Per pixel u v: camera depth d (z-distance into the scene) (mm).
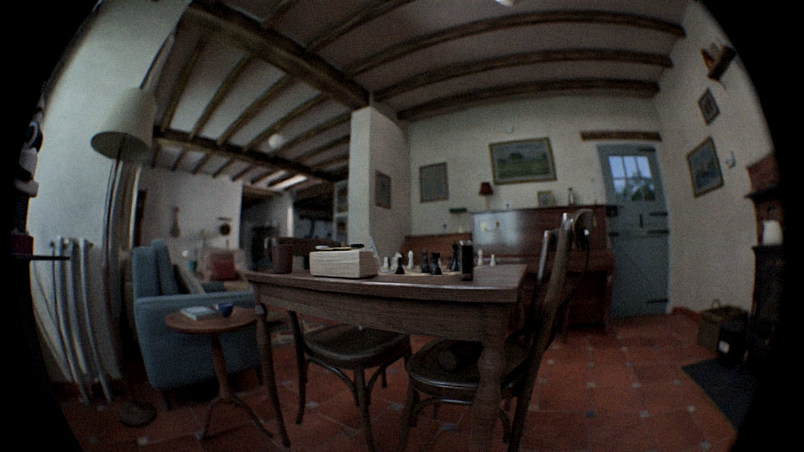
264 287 725
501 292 344
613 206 2044
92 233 565
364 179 2639
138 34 466
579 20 1016
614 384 891
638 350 1147
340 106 2949
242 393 1075
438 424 951
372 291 462
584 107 2159
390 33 1695
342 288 501
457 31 1555
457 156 3080
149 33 546
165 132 2316
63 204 348
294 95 2546
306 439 801
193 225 4272
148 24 493
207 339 943
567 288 1702
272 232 7122
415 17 1489
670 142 1458
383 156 2847
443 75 2217
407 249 2950
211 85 1895
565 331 1694
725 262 693
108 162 619
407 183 3338
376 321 494
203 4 751
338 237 5781
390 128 3005
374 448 716
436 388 588
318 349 824
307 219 12058
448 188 3143
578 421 725
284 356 1736
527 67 1973
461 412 1034
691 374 530
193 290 1056
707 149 774
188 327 581
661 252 1700
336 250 590
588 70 1693
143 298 691
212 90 1989
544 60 1681
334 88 2246
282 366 1545
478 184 2938
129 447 280
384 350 836
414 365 695
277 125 3047
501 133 2769
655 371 796
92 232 565
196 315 678
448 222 3137
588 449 526
